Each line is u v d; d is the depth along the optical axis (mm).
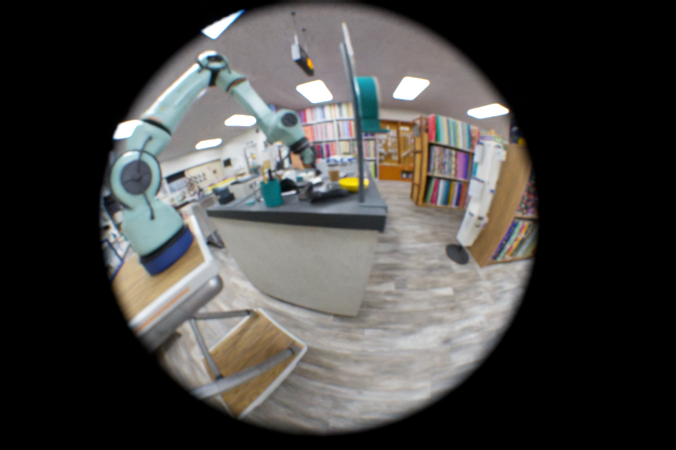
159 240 122
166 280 105
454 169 1578
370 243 407
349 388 310
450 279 787
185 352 319
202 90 152
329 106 3316
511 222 346
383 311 785
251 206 520
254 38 419
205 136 3044
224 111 2040
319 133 3887
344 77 1631
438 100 1606
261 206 500
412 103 2365
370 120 266
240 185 628
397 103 2673
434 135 1476
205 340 502
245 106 273
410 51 538
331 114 3446
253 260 702
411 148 3568
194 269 140
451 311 529
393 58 801
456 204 1846
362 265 463
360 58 973
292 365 419
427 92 1468
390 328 639
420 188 2103
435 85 1080
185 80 91
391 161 4087
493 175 443
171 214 158
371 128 277
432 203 2101
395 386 246
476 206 678
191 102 144
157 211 120
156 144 100
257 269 750
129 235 68
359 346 576
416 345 445
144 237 93
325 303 720
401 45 492
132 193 68
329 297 660
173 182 3394
